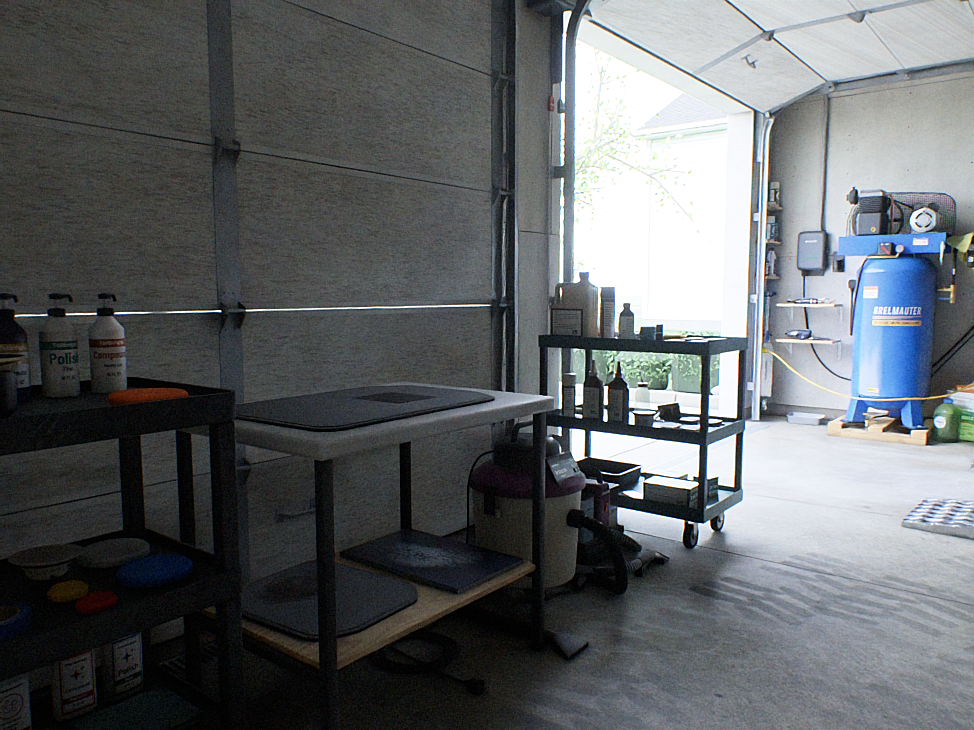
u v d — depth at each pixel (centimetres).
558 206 378.1
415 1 284.3
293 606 185.1
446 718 183.5
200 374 224.4
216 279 226.6
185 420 137.1
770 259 614.6
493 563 213.0
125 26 201.0
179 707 151.9
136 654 166.2
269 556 247.9
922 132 552.1
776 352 629.9
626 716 184.3
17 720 148.2
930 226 510.7
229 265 229.6
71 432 121.7
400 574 207.4
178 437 184.3
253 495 241.6
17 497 187.5
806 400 618.0
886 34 443.7
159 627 219.2
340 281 264.2
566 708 187.9
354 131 264.9
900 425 566.9
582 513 244.7
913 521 330.8
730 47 446.7
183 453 184.2
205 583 142.3
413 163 288.7
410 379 294.8
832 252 596.7
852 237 541.8
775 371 631.7
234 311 228.0
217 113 223.3
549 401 210.0
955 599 254.2
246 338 236.0
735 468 325.0
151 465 214.3
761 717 183.8
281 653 166.5
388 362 284.9
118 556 154.7
